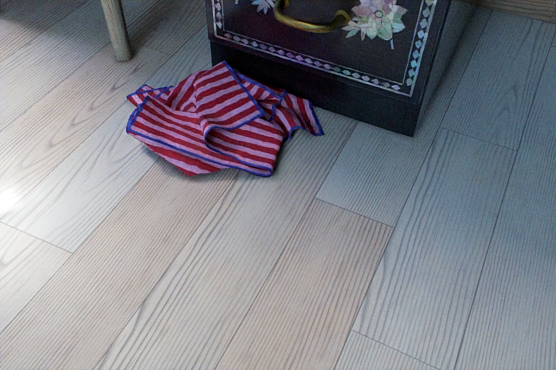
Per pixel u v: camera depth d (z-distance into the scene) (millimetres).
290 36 799
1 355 617
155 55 972
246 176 794
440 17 684
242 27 826
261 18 800
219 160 787
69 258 698
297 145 837
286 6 765
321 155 824
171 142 783
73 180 781
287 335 637
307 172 801
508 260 712
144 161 808
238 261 700
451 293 678
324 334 639
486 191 786
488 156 831
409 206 765
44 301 659
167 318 647
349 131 860
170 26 1030
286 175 797
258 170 795
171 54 976
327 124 869
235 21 825
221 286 676
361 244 721
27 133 839
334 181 791
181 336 633
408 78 760
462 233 737
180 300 663
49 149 819
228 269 692
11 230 724
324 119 876
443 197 777
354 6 724
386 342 635
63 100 889
